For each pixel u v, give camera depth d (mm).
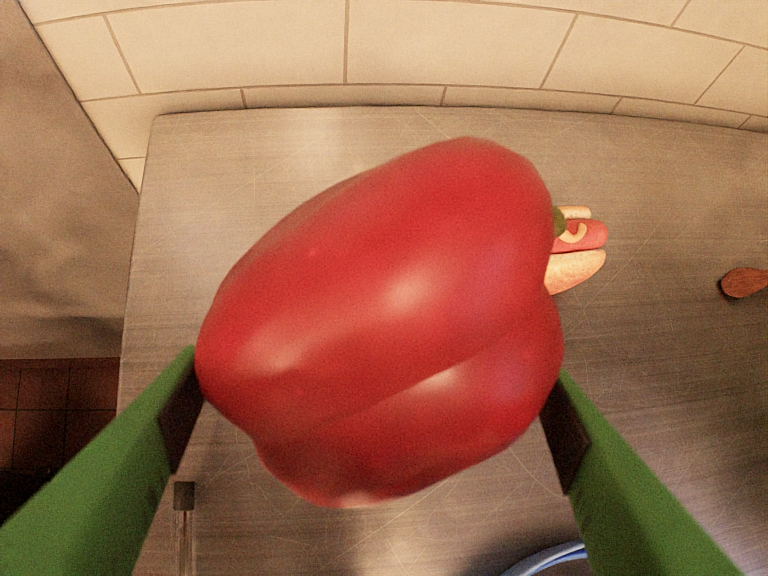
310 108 340
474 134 343
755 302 315
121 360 268
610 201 333
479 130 345
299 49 300
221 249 296
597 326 298
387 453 88
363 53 308
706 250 326
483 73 332
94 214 459
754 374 295
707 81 335
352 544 243
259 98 341
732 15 269
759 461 273
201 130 327
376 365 84
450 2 272
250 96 337
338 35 292
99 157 375
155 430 87
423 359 84
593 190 335
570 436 97
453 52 312
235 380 89
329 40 295
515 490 259
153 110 338
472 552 246
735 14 268
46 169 378
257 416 90
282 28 282
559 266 263
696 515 259
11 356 975
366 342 82
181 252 294
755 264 327
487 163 83
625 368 289
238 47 293
